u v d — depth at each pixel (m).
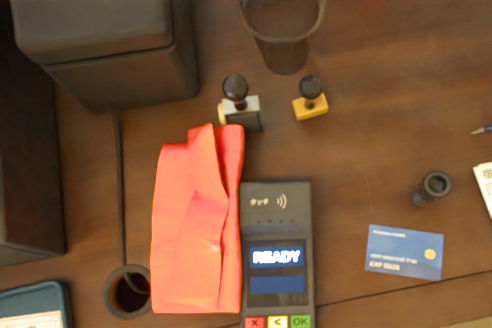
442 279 0.449
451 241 0.458
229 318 0.440
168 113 0.492
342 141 0.484
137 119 0.490
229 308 0.408
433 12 0.523
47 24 0.364
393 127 0.488
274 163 0.478
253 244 0.427
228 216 0.412
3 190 0.367
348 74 0.503
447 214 0.465
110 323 0.439
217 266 0.414
